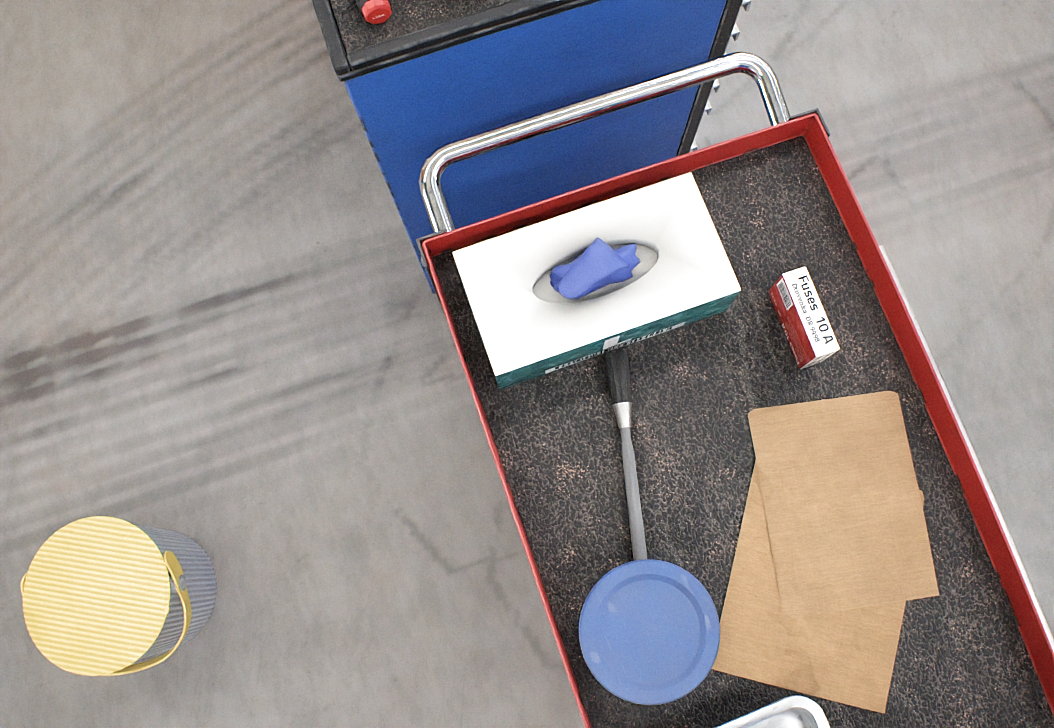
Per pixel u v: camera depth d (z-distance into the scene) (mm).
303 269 1772
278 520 1661
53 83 1880
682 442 819
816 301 789
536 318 776
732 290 779
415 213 1228
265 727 1577
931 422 819
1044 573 1615
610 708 767
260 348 1736
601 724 764
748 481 810
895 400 822
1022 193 1787
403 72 887
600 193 859
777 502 802
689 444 818
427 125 1007
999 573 785
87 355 1739
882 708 761
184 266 1778
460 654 1602
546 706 1579
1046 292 1738
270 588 1633
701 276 782
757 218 867
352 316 1748
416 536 1651
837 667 770
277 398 1713
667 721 764
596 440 821
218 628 1618
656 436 820
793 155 882
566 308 778
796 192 873
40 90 1877
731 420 823
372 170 1818
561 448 819
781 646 775
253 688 1593
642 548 785
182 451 1693
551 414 827
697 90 1163
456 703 1583
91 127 1853
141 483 1680
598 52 980
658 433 821
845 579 786
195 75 1876
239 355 1734
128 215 1805
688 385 831
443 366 1723
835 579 786
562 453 818
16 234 1801
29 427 1708
